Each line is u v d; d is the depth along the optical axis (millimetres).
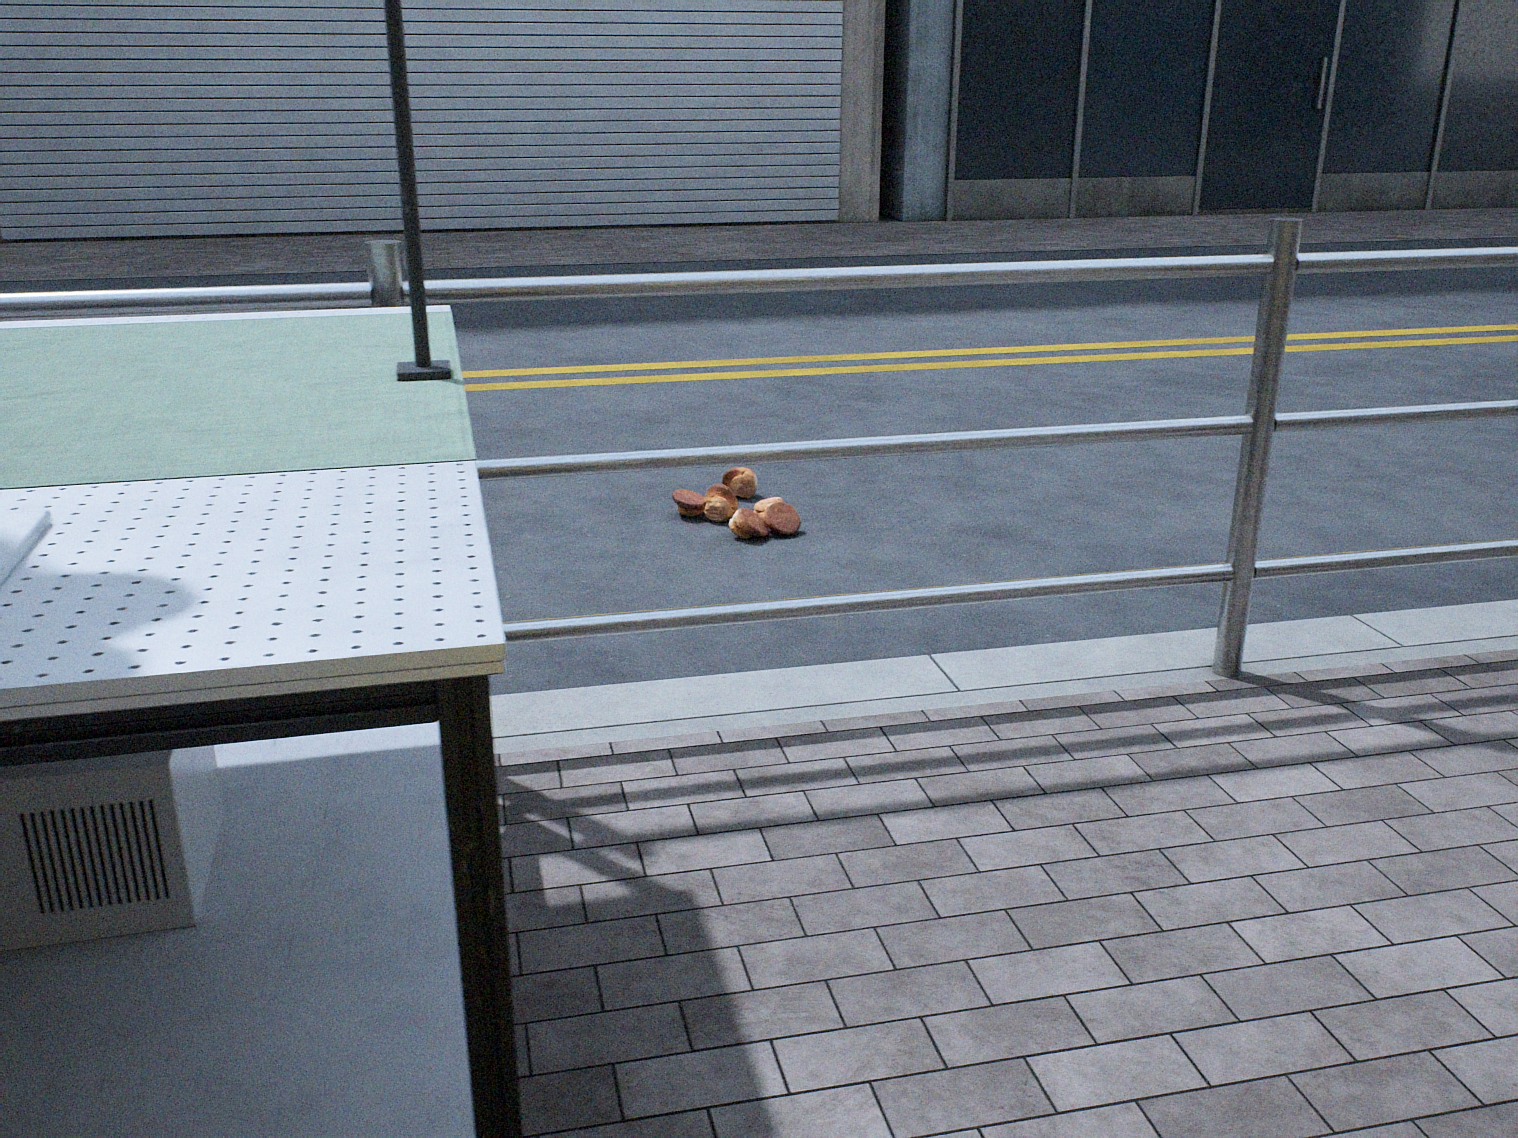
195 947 1515
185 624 858
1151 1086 1633
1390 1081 1641
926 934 1920
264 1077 1320
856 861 2097
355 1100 1290
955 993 1797
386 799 1822
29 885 1489
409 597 902
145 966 1483
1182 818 2218
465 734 866
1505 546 2788
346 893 1615
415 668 825
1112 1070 1659
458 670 831
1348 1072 1656
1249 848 2132
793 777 2345
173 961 1491
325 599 898
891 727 2524
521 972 1839
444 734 854
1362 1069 1661
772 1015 1755
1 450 1244
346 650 819
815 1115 1588
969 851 2124
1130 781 2333
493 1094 965
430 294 2144
